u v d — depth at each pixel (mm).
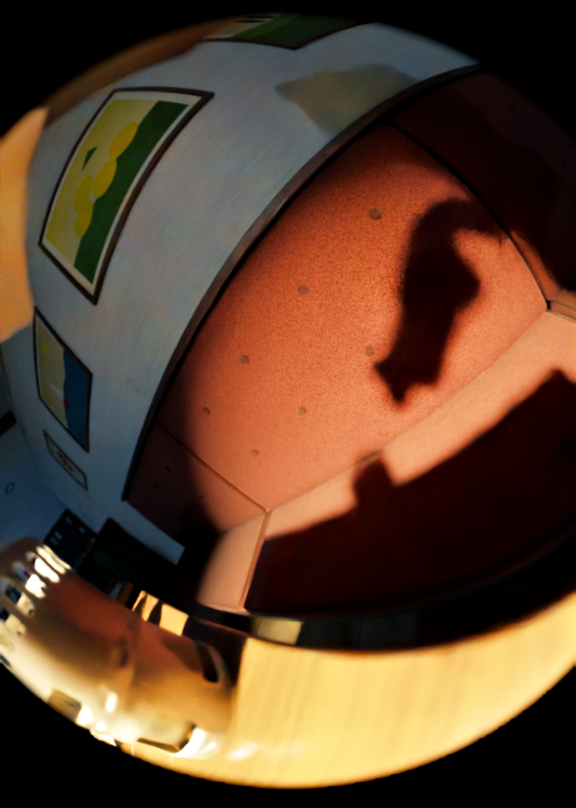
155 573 1935
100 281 551
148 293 570
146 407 811
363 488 511
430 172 249
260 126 292
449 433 398
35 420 1315
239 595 546
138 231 471
